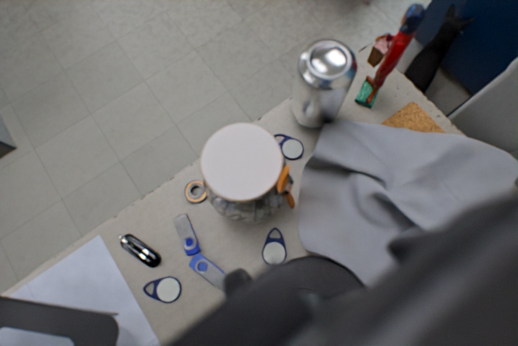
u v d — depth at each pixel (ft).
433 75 3.881
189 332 0.361
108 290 1.212
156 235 1.268
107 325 0.983
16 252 4.215
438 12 4.121
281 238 1.236
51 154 4.604
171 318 1.177
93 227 4.273
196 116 4.691
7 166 4.576
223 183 0.924
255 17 5.165
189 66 4.944
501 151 1.243
